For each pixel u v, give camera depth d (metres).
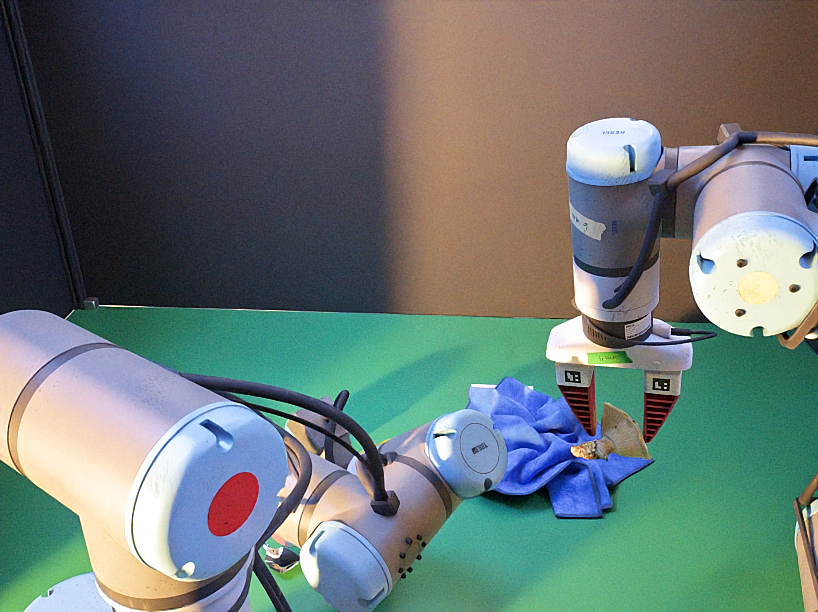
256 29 1.071
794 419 1.023
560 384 0.626
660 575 0.782
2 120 1.075
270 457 0.318
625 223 0.495
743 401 1.060
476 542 0.822
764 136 0.462
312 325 1.252
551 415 0.949
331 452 0.612
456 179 1.164
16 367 0.337
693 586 0.769
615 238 0.504
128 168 1.185
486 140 1.131
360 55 1.080
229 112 1.132
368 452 0.432
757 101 1.080
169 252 1.255
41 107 1.141
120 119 1.147
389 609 0.743
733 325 0.376
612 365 0.588
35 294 1.175
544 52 1.064
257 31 1.072
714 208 0.403
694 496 0.887
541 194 1.168
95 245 1.256
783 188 0.405
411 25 1.056
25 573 0.782
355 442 0.976
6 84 1.082
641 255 0.492
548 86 1.087
